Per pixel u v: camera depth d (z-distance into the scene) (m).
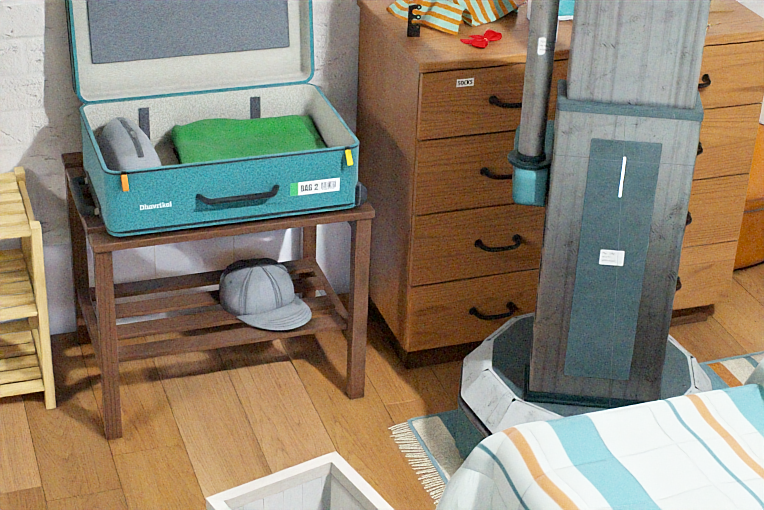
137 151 3.106
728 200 3.626
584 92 2.735
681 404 2.501
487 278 3.492
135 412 3.403
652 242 2.854
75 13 3.265
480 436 3.100
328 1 3.503
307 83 3.437
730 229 3.672
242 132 3.361
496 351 3.204
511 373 3.132
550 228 2.859
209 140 3.312
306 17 3.416
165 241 3.103
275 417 3.408
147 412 3.405
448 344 3.546
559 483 2.300
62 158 3.408
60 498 3.123
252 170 3.095
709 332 3.812
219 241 3.703
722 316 3.885
